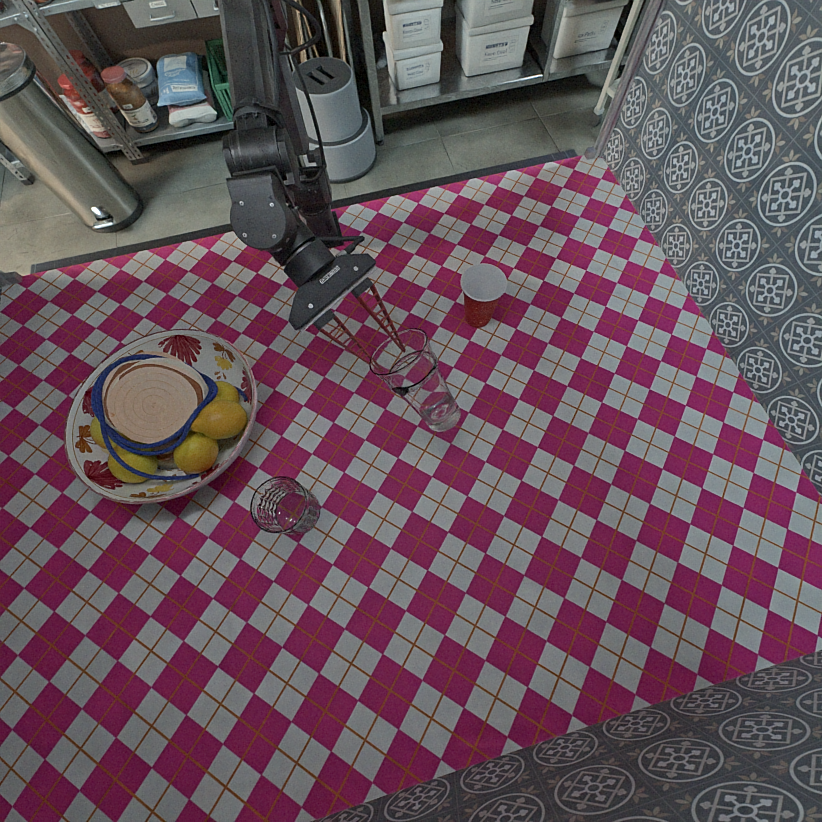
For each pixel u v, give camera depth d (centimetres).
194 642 59.5
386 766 53.6
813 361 61.1
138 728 55.8
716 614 59.5
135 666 58.6
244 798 52.8
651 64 75.7
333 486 67.8
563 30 209.2
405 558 63.3
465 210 90.0
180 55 213.9
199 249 87.5
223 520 66.0
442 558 63.2
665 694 56.0
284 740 54.9
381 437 70.8
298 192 74.4
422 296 81.6
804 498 65.4
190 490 58.8
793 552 62.4
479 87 213.7
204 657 58.8
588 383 73.8
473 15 192.5
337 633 59.6
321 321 52.6
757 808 33.6
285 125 48.1
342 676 57.5
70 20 200.2
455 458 69.1
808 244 57.8
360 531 65.0
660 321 78.3
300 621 60.3
